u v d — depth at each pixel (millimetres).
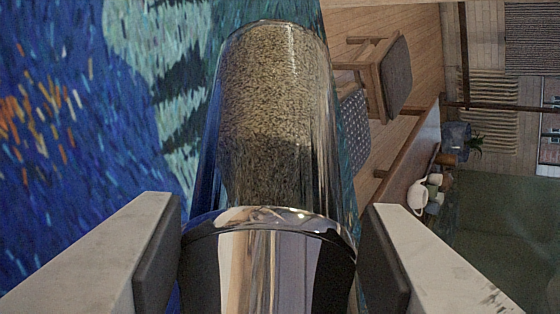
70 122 395
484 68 4042
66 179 397
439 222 3969
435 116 2430
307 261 91
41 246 380
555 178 4247
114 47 426
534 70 3403
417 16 3405
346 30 2380
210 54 543
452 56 4151
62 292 61
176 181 519
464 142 4131
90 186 421
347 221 942
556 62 3272
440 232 3865
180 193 526
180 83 507
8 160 348
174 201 95
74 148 402
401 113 2537
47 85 371
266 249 90
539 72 3387
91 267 68
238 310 82
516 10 3216
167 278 87
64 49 380
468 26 3898
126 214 86
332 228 99
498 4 3635
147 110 471
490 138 4260
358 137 1802
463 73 3768
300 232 95
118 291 63
